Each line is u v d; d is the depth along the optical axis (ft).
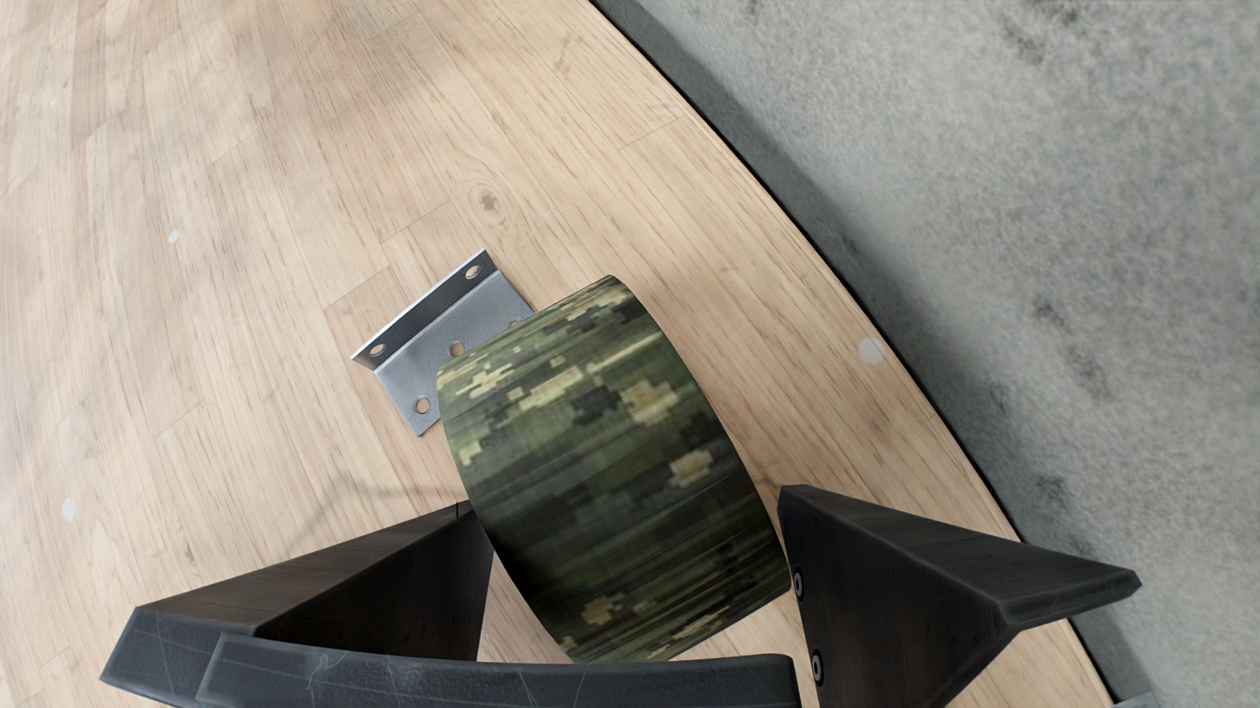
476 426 0.426
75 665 0.678
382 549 0.276
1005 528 0.712
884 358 0.792
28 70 1.163
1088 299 0.551
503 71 0.970
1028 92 0.483
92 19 1.190
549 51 0.979
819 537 0.349
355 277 0.863
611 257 0.852
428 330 0.825
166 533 0.751
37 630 0.694
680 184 0.884
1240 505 0.432
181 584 0.726
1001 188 0.595
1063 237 0.544
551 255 0.857
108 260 0.910
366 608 0.231
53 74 1.132
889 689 0.226
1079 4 0.371
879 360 0.792
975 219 0.666
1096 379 0.593
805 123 0.894
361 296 0.853
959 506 0.726
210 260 0.890
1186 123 0.339
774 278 0.833
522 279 0.848
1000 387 0.795
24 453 0.797
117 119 1.031
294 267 0.875
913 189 0.749
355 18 1.046
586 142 0.914
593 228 0.867
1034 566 0.175
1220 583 0.489
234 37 1.069
